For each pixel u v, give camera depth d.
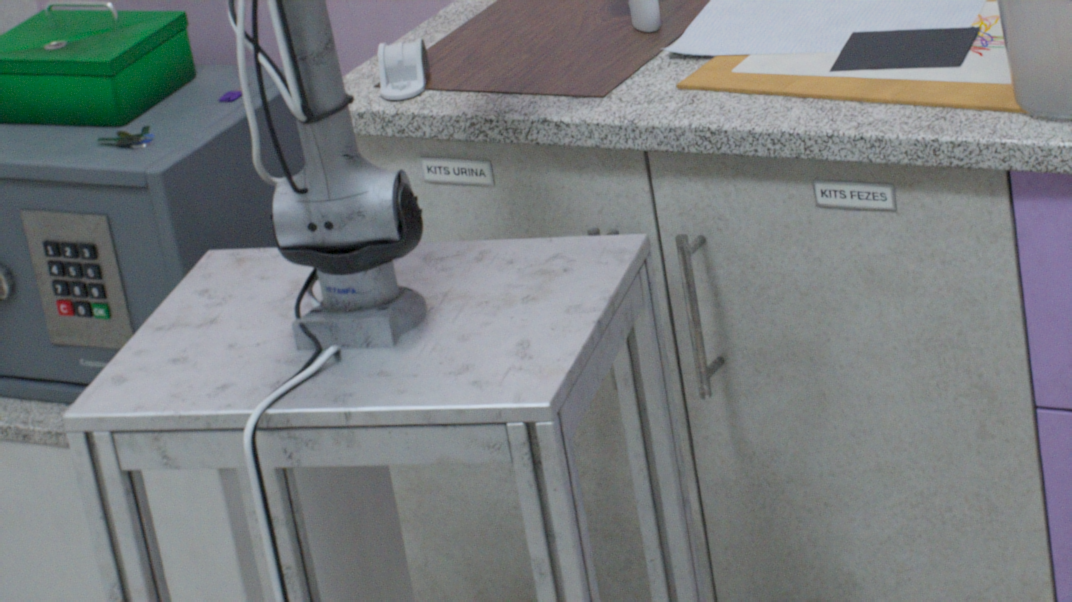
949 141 2.712
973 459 2.857
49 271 3.406
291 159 3.494
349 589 3.575
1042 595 2.881
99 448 2.546
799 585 3.004
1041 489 2.838
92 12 3.569
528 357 2.525
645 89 2.931
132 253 3.352
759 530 3.000
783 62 2.935
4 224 3.420
